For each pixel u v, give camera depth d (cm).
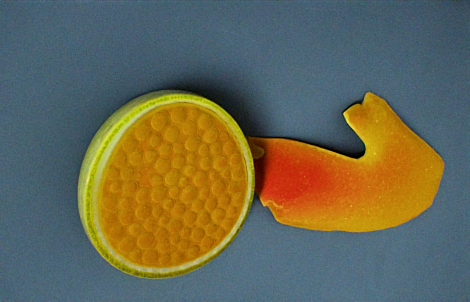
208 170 13.1
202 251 13.7
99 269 14.3
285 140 15.7
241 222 14.0
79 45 12.5
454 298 22.3
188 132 12.5
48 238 13.4
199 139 12.8
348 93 16.7
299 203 16.3
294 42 15.2
